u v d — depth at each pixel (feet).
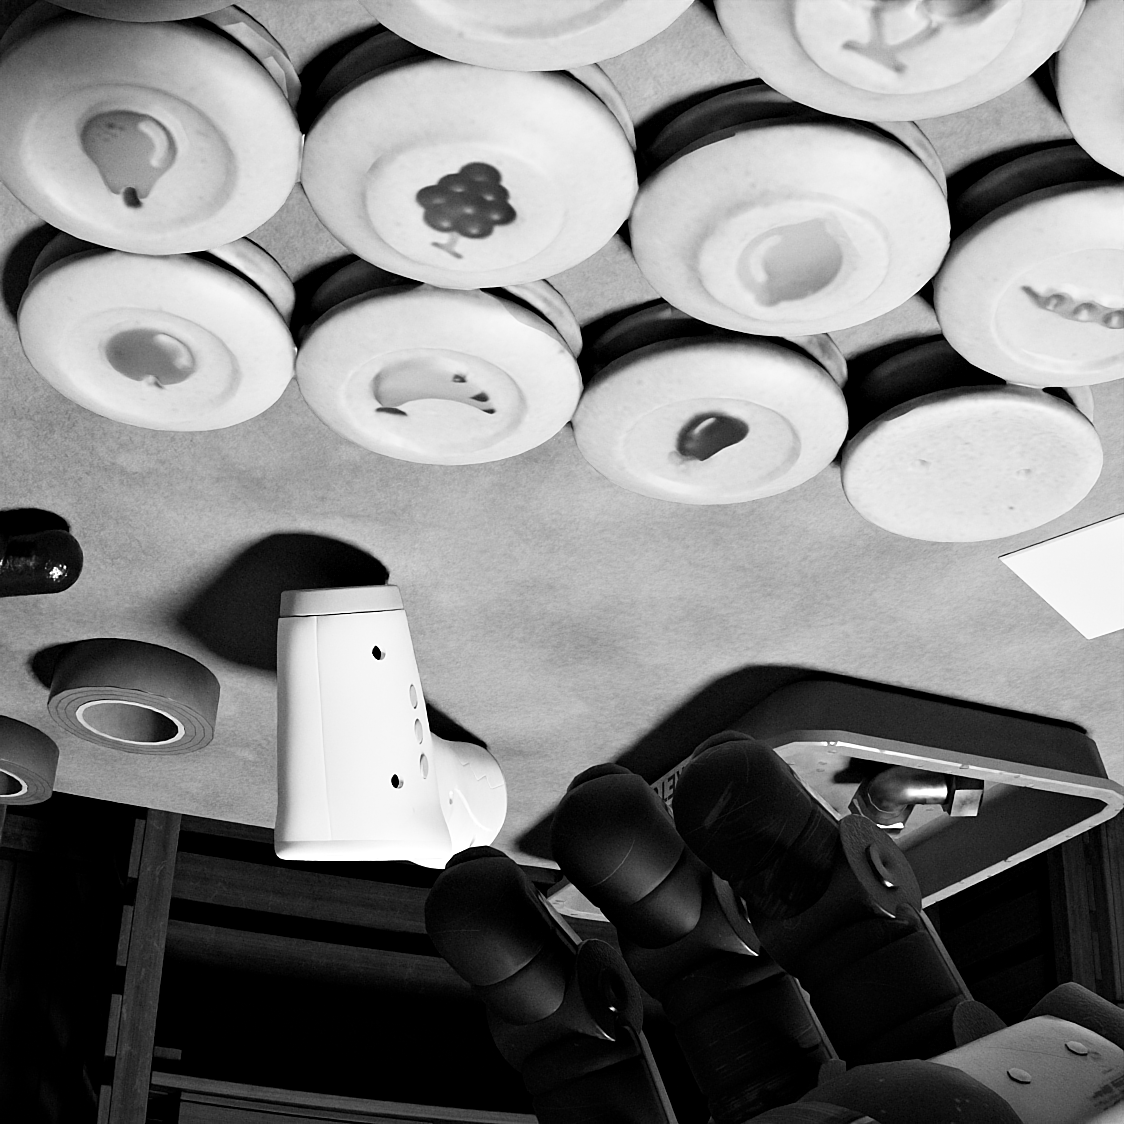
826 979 0.500
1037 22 0.766
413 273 0.993
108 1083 6.791
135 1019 6.121
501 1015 0.554
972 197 0.950
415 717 1.405
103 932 8.071
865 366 1.147
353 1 0.844
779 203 0.900
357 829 1.334
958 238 0.956
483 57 0.808
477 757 1.738
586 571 1.449
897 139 0.901
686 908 0.541
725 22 0.794
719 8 0.787
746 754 0.512
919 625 1.529
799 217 0.910
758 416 1.112
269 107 0.859
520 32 0.787
